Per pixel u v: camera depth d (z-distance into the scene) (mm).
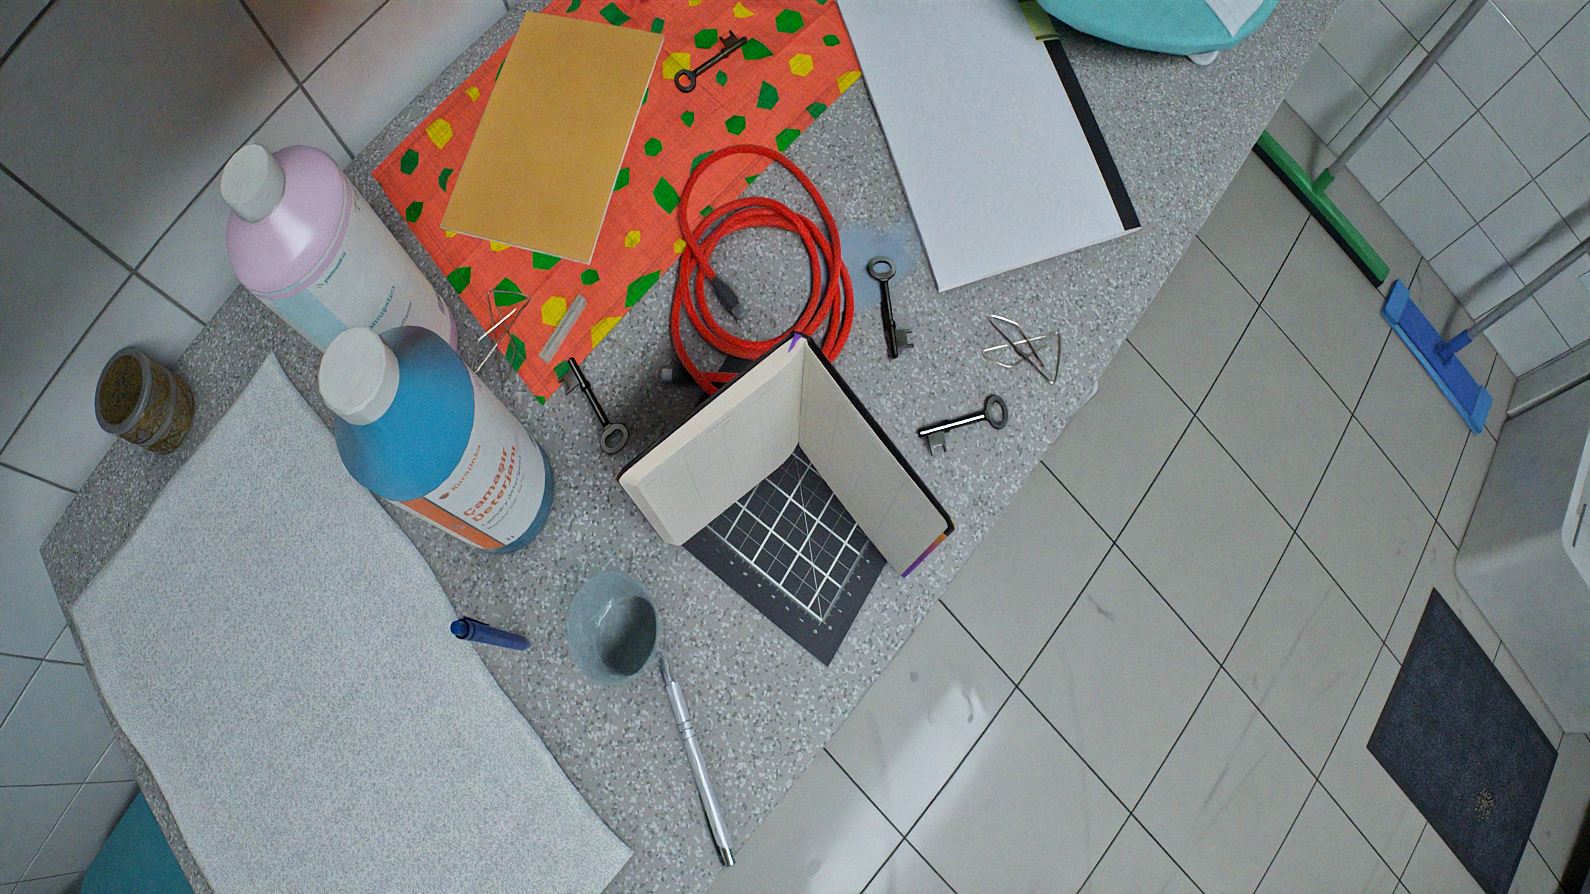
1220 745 1427
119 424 498
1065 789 1398
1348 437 1608
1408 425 1626
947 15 693
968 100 670
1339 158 1610
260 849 488
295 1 502
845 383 413
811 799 1375
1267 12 642
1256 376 1630
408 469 380
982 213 642
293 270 393
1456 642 1492
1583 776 1423
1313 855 1375
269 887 481
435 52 656
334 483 560
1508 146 1378
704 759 534
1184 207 666
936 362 615
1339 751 1430
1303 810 1398
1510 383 1679
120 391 505
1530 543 1305
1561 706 1417
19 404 459
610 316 610
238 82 500
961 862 1357
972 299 630
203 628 525
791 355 417
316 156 407
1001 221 641
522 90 655
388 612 540
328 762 509
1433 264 1734
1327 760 1426
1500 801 1401
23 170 377
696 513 525
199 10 436
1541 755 1429
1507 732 1442
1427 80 1464
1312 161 1795
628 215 633
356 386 342
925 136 658
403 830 502
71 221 433
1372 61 1557
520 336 602
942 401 608
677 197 639
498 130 644
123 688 505
